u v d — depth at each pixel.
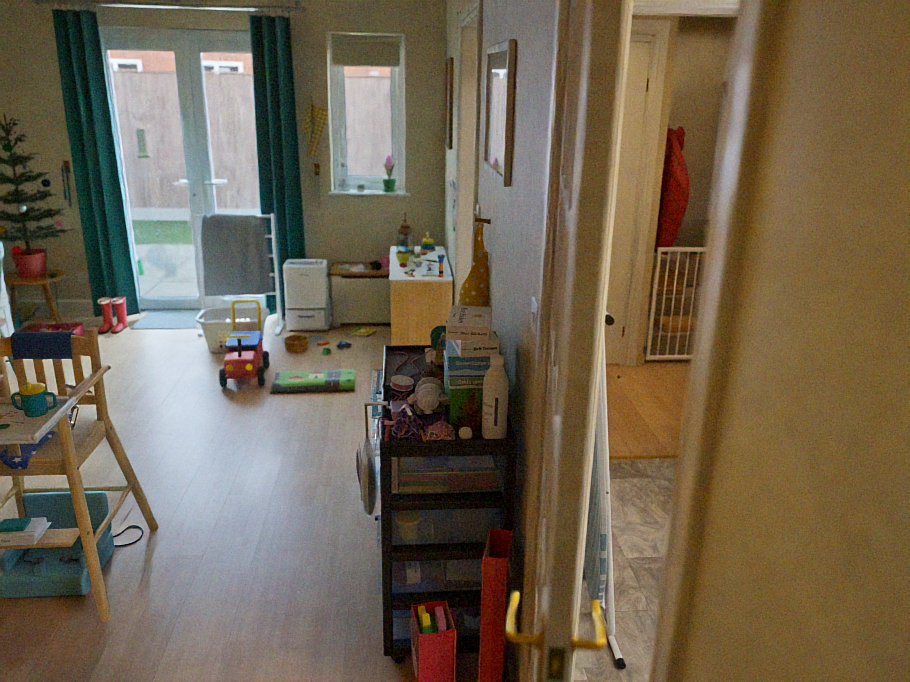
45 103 5.233
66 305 5.701
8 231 5.227
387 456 2.086
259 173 5.320
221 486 3.368
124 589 2.682
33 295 5.671
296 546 2.946
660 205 4.734
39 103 5.230
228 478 3.436
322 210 5.633
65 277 5.645
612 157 1.657
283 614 2.571
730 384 0.819
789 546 0.699
